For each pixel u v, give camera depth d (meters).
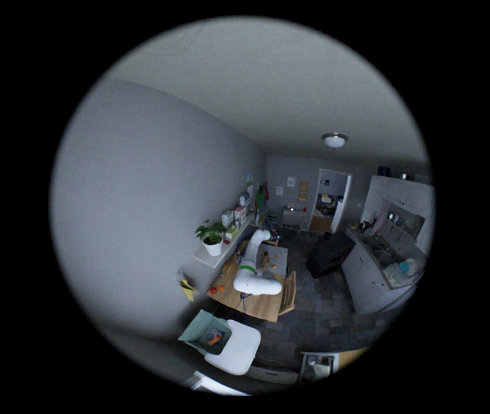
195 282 0.675
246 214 1.249
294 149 1.691
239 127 0.878
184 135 0.451
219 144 0.765
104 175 0.155
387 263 0.459
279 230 3.158
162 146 0.358
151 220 0.374
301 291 1.223
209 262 0.605
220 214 0.959
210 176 0.748
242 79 0.251
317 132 0.733
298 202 2.828
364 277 0.667
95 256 0.112
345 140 0.623
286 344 0.467
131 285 0.226
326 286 1.160
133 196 0.283
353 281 0.857
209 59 0.121
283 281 0.908
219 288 0.782
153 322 0.242
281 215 3.193
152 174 0.350
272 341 0.547
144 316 0.213
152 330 0.203
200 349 0.255
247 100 0.428
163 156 0.379
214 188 0.819
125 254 0.239
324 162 2.128
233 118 0.677
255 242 0.853
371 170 1.453
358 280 0.759
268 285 0.454
